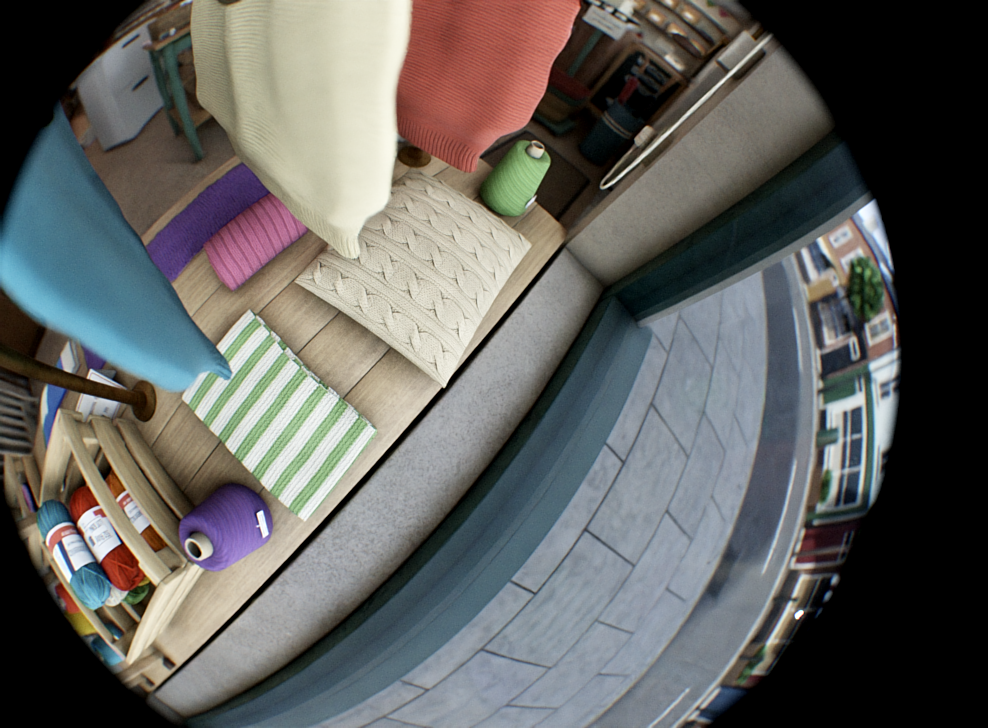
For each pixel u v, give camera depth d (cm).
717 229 28.7
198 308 40.0
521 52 18.6
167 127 88.0
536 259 57.3
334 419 39.5
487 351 50.1
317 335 44.3
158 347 11.3
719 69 40.1
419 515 41.6
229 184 45.4
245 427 35.8
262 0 6.3
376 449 42.6
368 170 16.9
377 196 19.3
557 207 124.7
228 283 37.6
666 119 87.2
